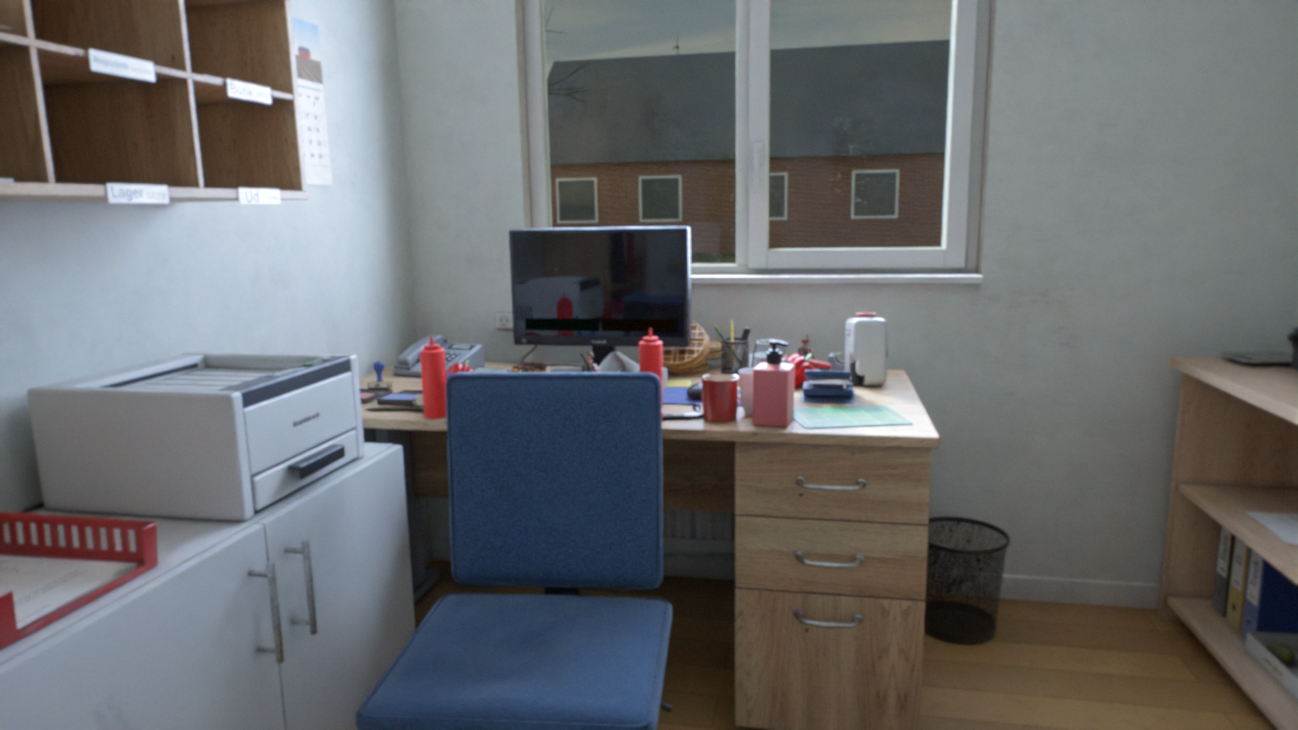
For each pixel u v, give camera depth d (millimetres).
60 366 1521
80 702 1029
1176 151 2321
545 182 2770
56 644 995
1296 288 2323
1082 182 2381
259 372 1675
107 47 1427
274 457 1436
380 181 2615
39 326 1478
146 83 1425
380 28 2598
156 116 1432
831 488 1762
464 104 2693
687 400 2083
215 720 1263
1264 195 2298
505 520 1674
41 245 1479
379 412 2033
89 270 1578
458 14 2645
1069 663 2251
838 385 2100
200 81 1444
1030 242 2436
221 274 1926
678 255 2330
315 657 1515
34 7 1441
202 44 1707
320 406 1567
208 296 1887
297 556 1457
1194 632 2271
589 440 1645
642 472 1639
